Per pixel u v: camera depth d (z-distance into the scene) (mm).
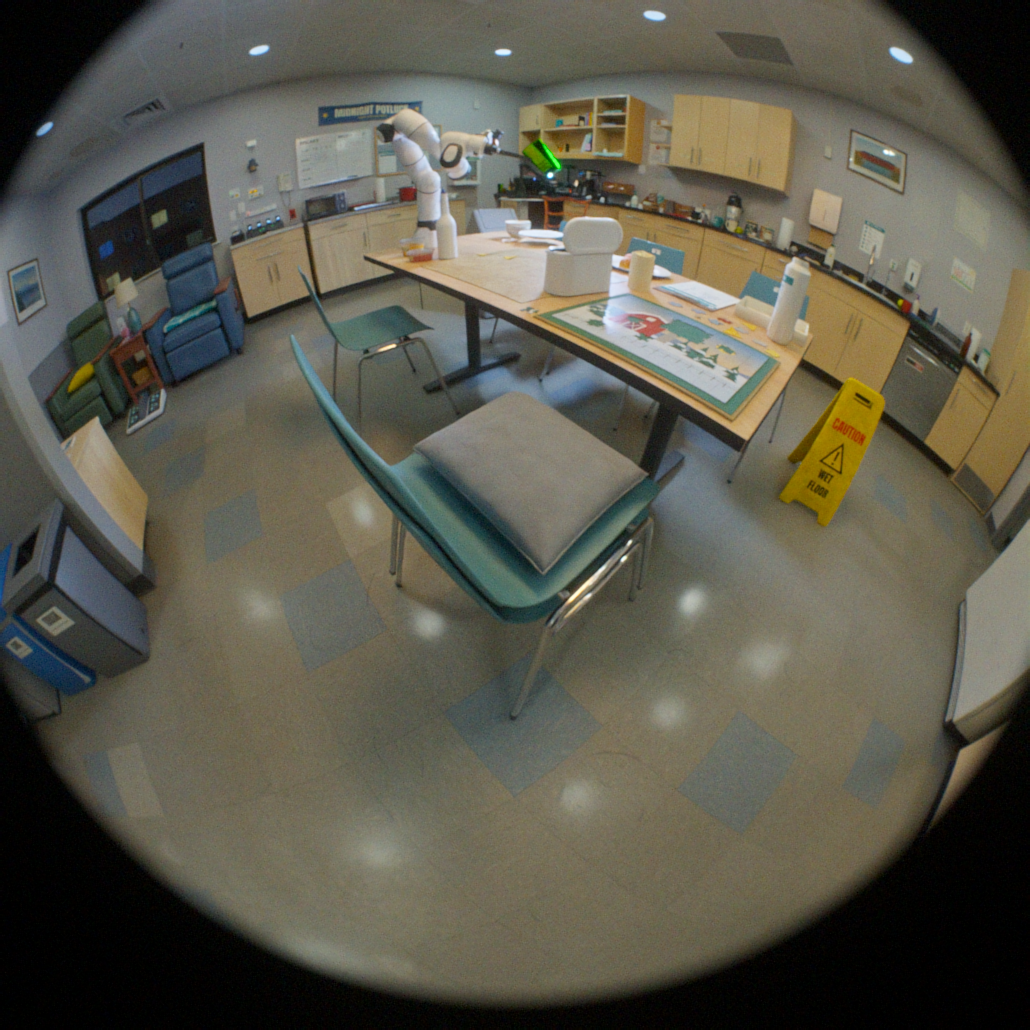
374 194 3123
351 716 689
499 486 550
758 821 366
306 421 1667
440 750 650
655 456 1168
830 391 2094
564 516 515
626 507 618
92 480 624
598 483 560
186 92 913
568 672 833
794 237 2226
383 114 2685
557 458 580
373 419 1683
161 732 409
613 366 630
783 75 1220
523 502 523
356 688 757
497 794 561
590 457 589
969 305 910
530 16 1364
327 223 2787
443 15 1280
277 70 1443
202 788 334
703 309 927
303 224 2866
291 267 2881
